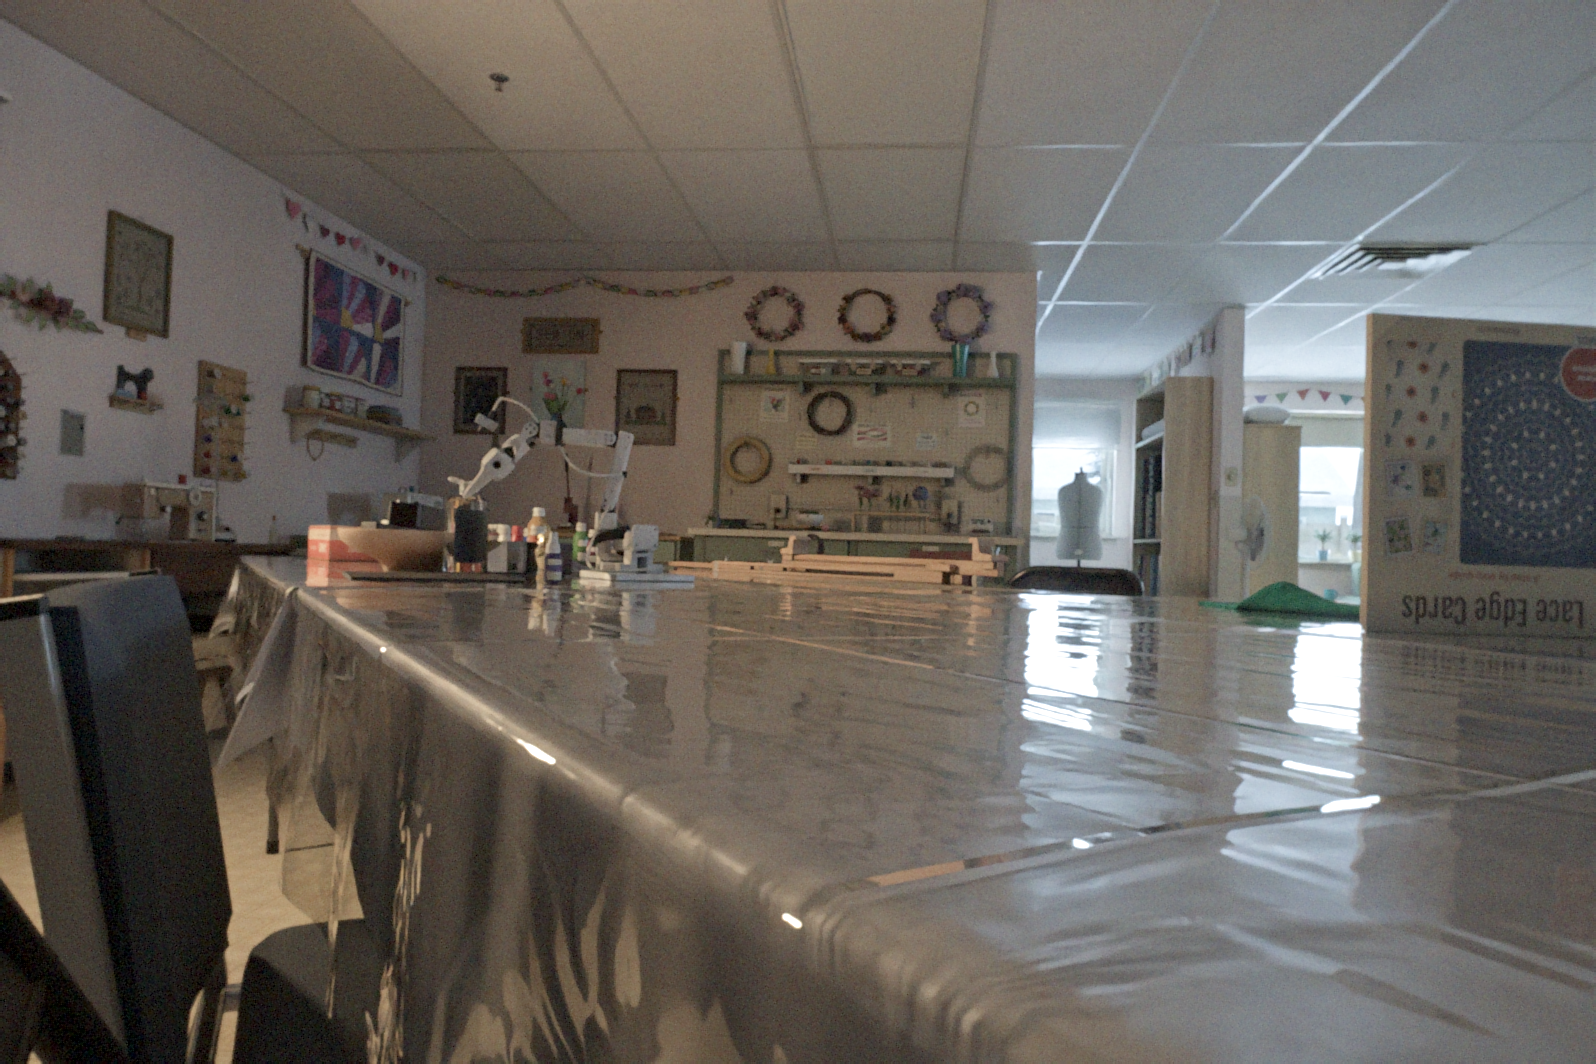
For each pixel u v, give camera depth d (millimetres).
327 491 5085
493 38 3244
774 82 3483
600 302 5923
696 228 5098
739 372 5685
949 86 3477
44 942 386
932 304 5716
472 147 4157
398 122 3932
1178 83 3392
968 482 5618
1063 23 3038
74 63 3496
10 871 2462
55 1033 380
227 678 3651
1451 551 1021
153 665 746
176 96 3756
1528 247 4958
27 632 481
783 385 5758
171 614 841
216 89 3686
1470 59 3169
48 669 485
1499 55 3139
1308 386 8744
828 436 5723
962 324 5695
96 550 3380
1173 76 3344
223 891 862
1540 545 1031
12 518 3310
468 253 5681
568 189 4600
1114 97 3509
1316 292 5889
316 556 2661
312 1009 749
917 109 3664
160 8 3127
